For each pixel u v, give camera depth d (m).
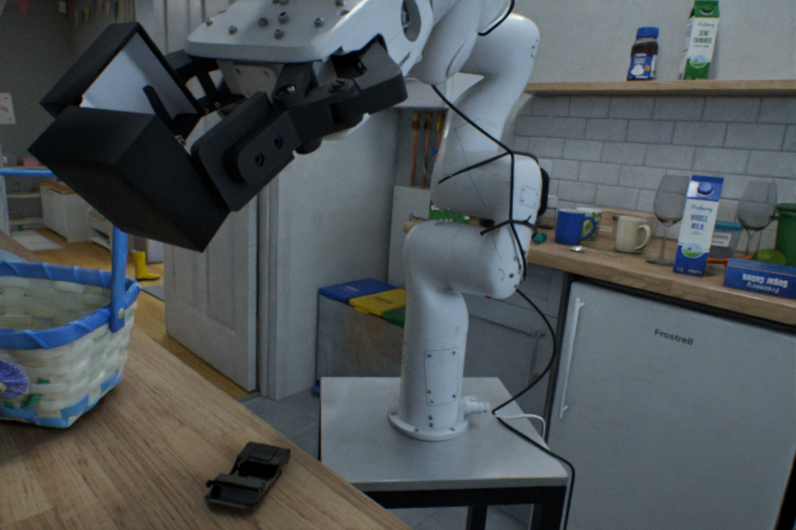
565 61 2.005
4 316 0.576
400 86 0.226
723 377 1.223
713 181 1.279
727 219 1.700
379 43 0.263
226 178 0.211
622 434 1.405
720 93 1.611
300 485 0.442
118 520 0.390
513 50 0.711
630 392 1.376
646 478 1.375
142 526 0.386
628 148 1.881
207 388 0.591
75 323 0.455
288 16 0.247
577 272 1.413
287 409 2.358
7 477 0.427
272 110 0.222
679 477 1.318
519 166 0.709
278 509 0.413
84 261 4.469
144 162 0.185
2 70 5.380
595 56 1.926
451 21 0.387
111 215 0.223
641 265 1.383
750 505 1.217
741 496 1.228
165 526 0.387
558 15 2.001
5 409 0.473
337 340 2.398
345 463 0.726
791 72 1.547
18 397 0.467
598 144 1.952
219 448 0.484
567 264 1.430
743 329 1.184
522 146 2.165
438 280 0.756
